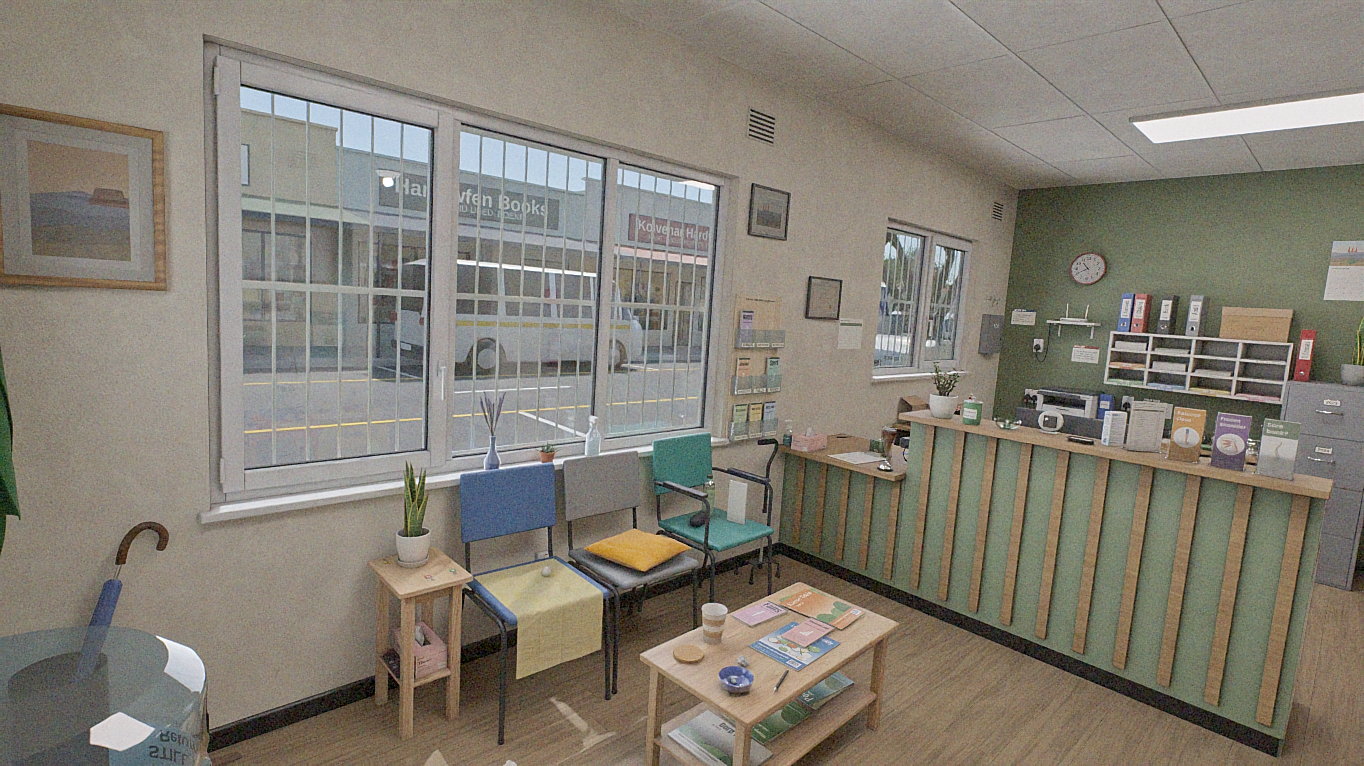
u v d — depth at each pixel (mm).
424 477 2386
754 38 3113
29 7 1691
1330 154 4412
